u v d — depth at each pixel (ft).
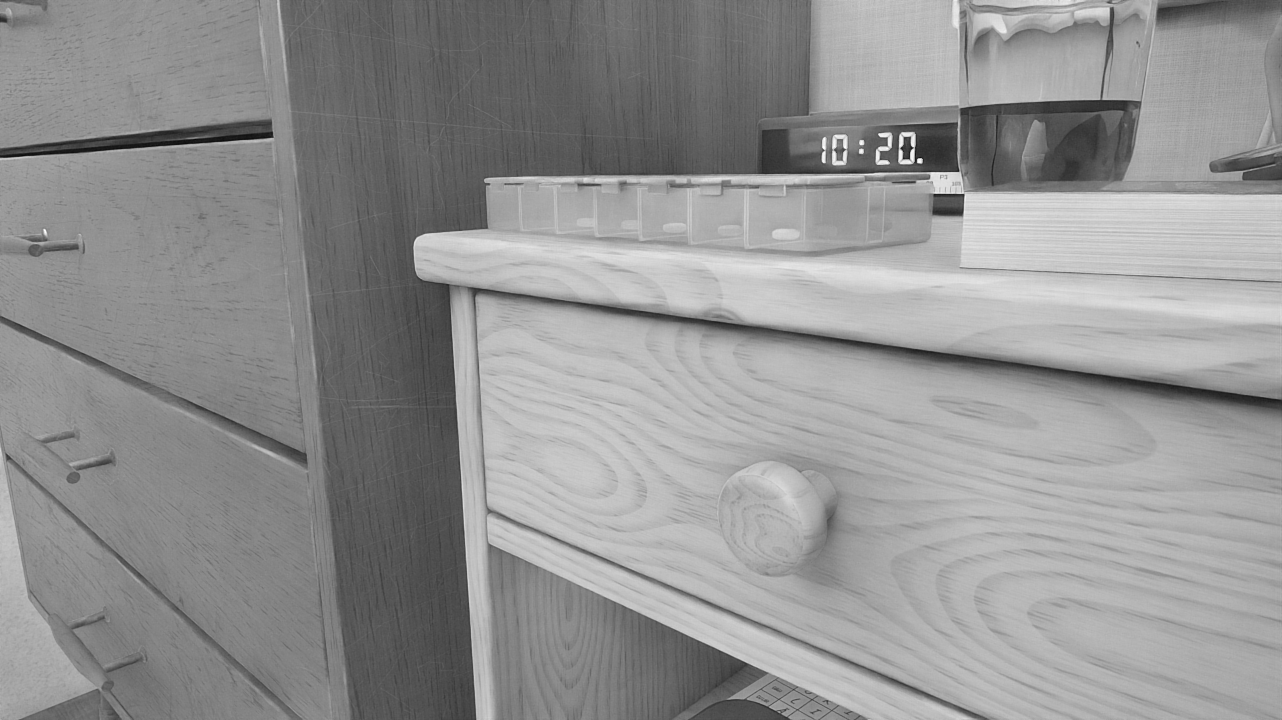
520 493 1.271
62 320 2.263
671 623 1.104
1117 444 0.698
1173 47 1.702
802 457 0.913
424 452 1.473
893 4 2.074
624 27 1.686
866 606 0.889
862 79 2.160
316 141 1.259
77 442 2.370
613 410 1.103
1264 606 0.647
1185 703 0.695
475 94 1.452
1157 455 0.679
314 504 1.383
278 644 1.592
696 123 1.885
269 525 1.527
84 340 2.150
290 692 1.591
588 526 1.176
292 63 1.218
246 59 1.286
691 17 1.827
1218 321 0.598
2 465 3.256
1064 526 0.738
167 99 1.521
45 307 2.363
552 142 1.590
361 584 1.416
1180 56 1.697
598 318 1.093
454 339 1.322
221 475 1.649
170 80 1.498
